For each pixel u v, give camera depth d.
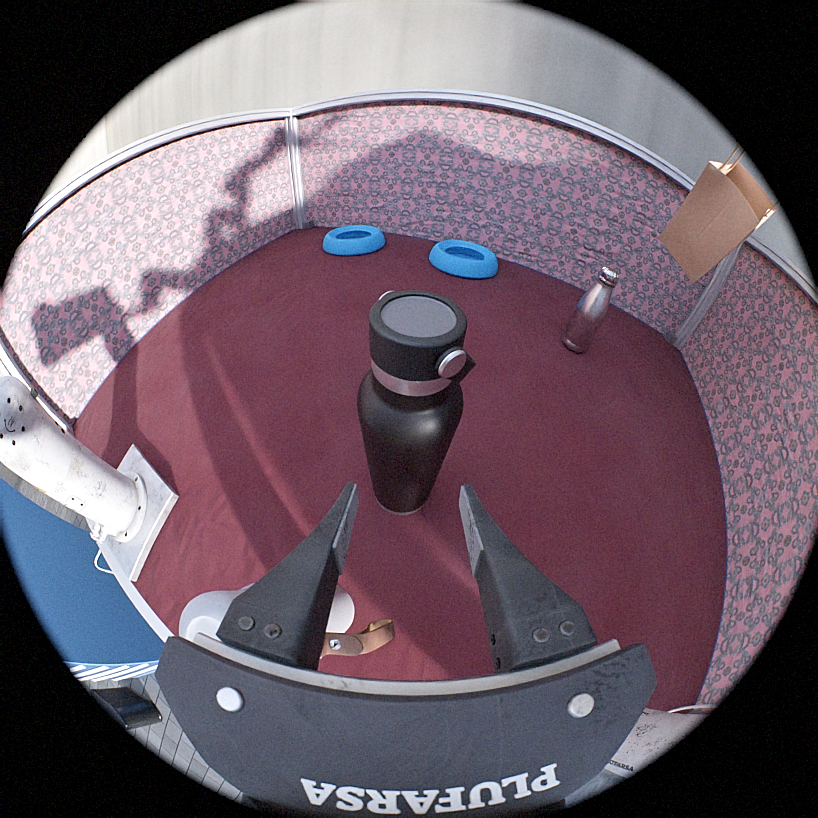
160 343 0.494
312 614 0.052
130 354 0.473
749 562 0.155
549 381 0.473
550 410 0.433
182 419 0.376
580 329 0.479
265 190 0.678
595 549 0.295
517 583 0.060
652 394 0.486
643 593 0.243
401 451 0.168
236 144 0.438
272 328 0.518
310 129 0.566
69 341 0.263
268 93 0.453
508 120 0.410
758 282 0.203
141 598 0.193
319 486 0.337
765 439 0.213
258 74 0.338
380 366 0.132
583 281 0.724
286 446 0.366
